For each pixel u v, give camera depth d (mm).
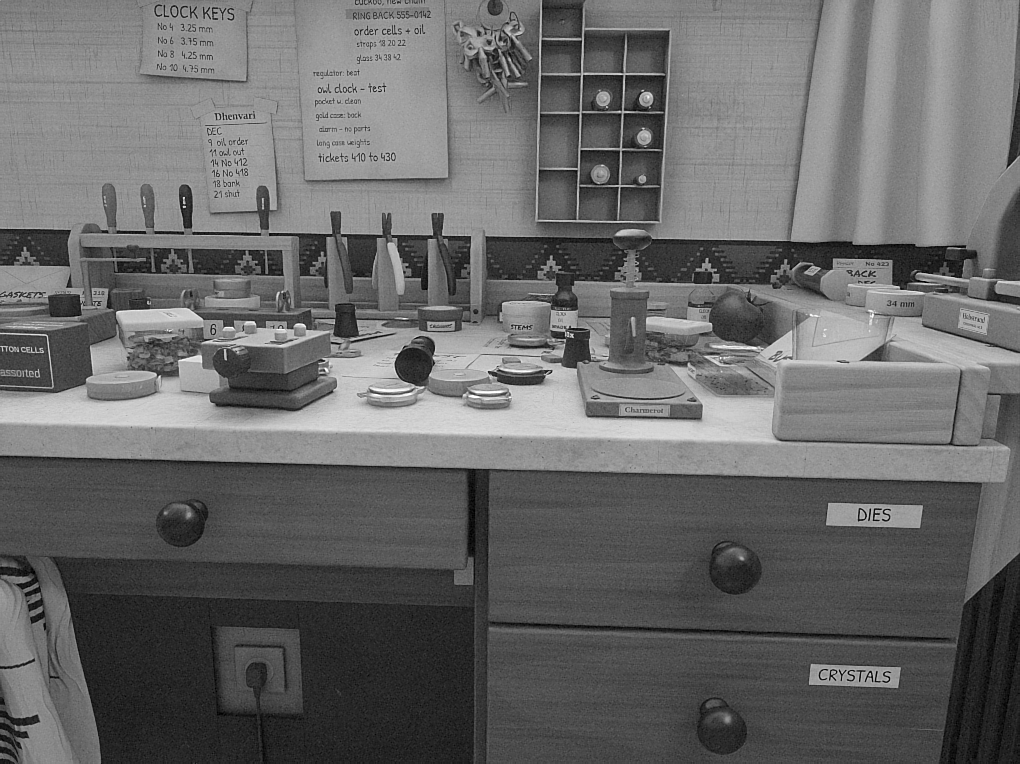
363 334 897
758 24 1038
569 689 538
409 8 1051
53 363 586
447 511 516
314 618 1236
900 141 985
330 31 1061
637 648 529
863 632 520
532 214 1104
